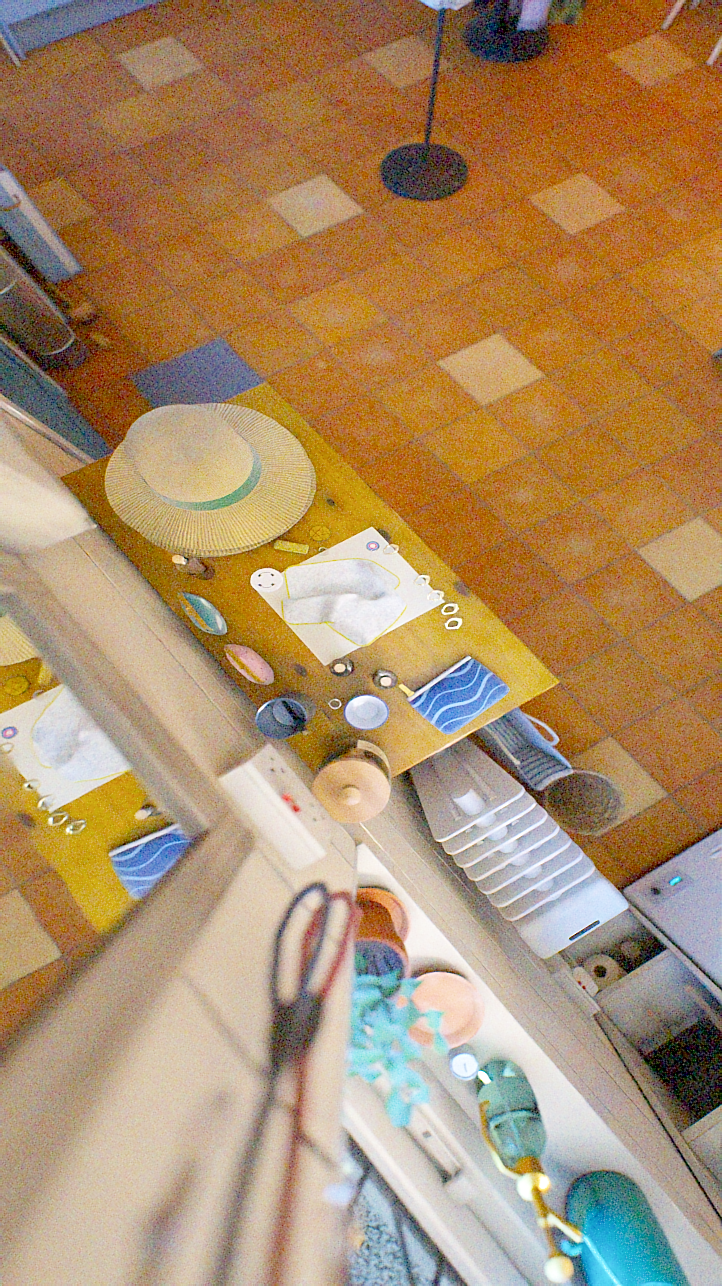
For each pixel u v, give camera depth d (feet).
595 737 4.685
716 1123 2.440
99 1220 0.454
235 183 5.852
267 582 2.241
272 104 6.079
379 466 5.187
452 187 5.791
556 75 6.205
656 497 5.148
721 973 3.129
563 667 4.807
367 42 6.280
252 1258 0.533
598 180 5.907
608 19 6.389
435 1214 1.368
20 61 6.173
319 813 1.521
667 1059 3.333
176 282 5.588
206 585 2.259
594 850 4.495
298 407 5.307
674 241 5.751
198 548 2.156
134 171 5.872
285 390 5.344
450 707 2.091
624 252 5.716
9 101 6.053
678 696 4.767
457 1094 1.730
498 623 2.238
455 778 3.476
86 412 5.275
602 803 3.970
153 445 1.835
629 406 5.344
